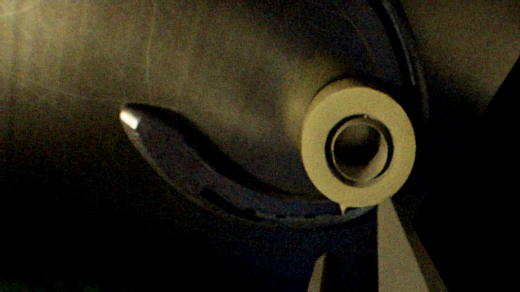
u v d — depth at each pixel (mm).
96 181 163
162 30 139
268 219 204
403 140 178
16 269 145
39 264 151
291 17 153
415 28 175
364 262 261
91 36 133
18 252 149
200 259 208
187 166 166
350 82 167
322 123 166
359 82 168
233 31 148
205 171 171
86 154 155
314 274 154
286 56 161
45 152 149
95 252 173
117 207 173
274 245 222
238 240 210
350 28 164
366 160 210
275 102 171
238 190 183
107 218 174
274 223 204
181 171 166
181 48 145
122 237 183
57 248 162
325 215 218
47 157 150
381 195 193
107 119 150
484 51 196
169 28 140
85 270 162
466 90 206
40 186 156
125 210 175
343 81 170
